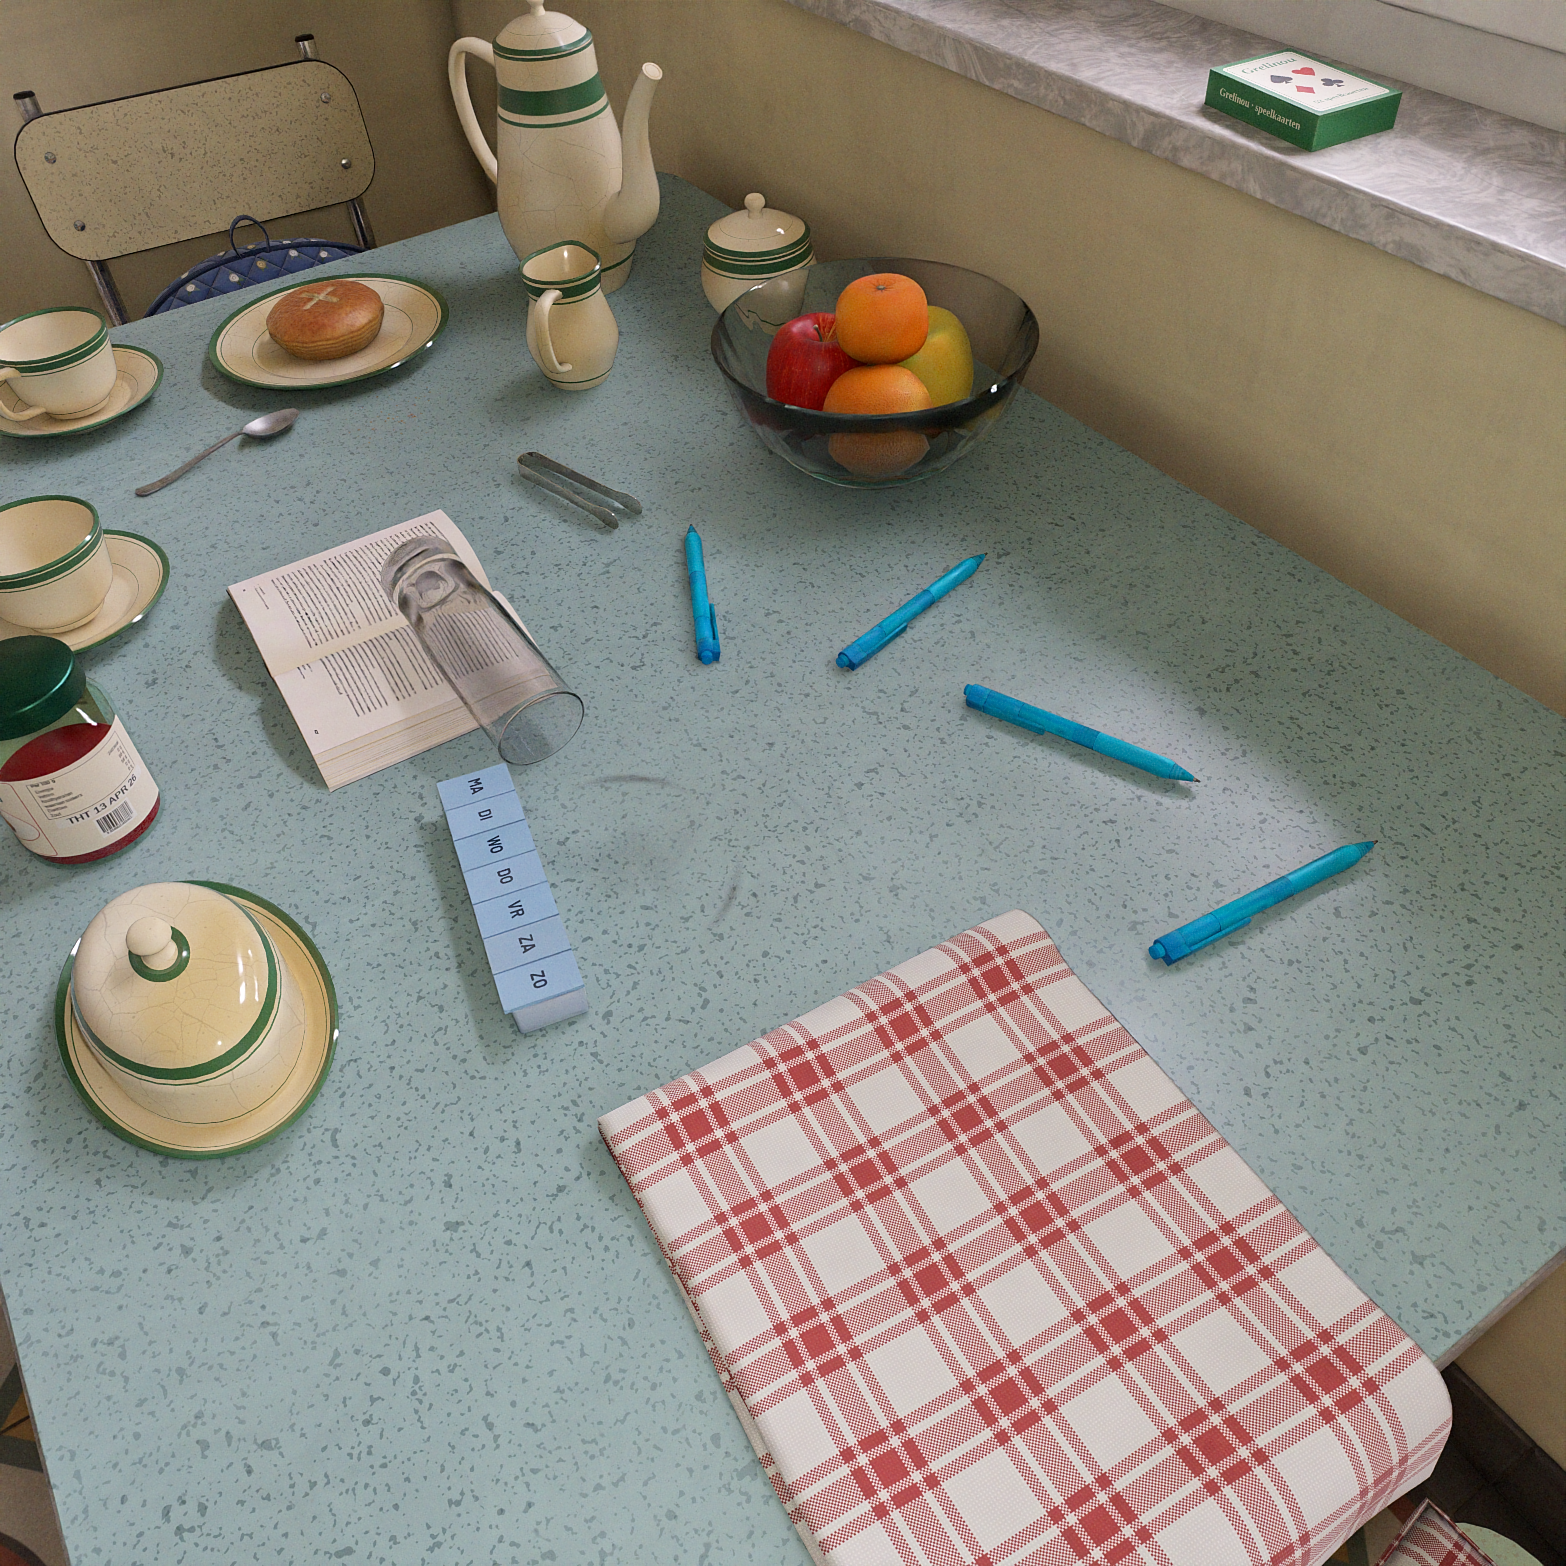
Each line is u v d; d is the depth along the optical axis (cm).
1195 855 68.0
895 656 79.8
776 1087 58.4
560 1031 62.5
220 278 135.7
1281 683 76.5
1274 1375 49.3
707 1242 54.1
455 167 180.6
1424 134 76.5
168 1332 53.4
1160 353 91.3
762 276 102.3
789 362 89.9
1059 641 80.1
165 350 111.4
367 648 79.3
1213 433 90.4
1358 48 83.8
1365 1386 48.7
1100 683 77.3
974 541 87.4
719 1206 55.2
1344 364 79.1
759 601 84.1
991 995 61.7
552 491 93.3
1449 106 79.1
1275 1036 60.4
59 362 98.1
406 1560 47.3
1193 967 63.2
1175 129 80.3
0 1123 60.5
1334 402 80.9
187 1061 56.8
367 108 170.1
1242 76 78.7
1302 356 81.4
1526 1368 105.5
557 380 102.6
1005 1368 50.3
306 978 64.3
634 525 90.6
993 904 66.4
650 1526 47.7
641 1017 62.8
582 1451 49.5
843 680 78.6
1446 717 74.0
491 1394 51.1
